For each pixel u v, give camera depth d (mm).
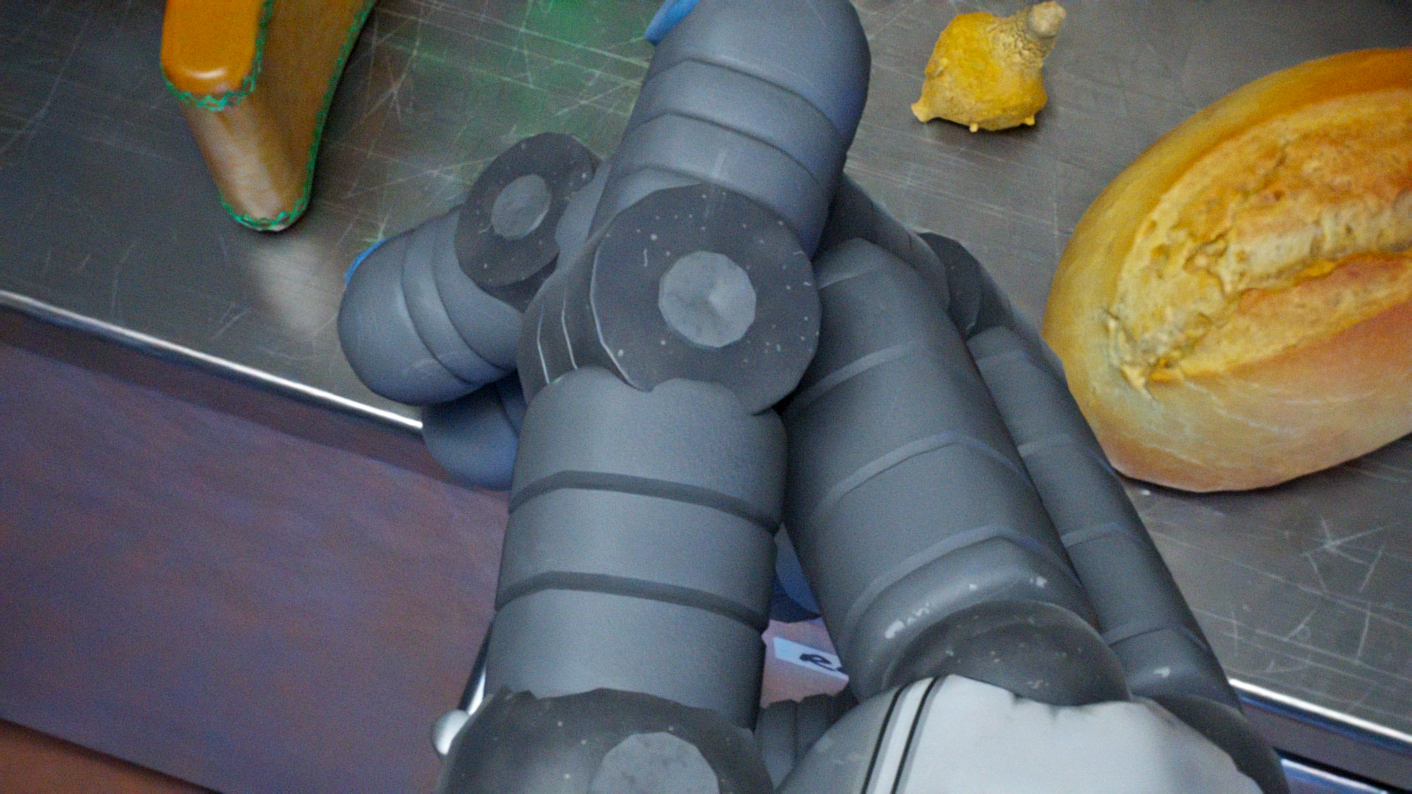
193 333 917
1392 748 866
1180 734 317
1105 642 320
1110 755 305
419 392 393
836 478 330
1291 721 872
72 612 1320
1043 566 321
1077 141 925
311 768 1470
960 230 918
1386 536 882
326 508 1023
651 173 326
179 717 1463
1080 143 925
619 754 302
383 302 390
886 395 333
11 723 1813
